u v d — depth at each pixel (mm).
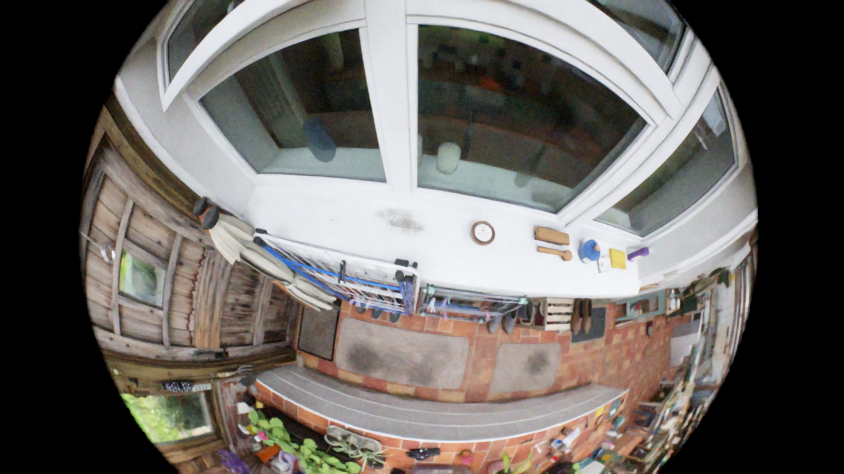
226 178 497
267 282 1102
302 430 585
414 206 635
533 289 573
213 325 570
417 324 1512
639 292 1064
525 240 593
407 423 862
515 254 575
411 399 1239
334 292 1113
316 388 1028
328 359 1356
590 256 510
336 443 539
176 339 272
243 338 819
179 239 396
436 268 588
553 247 583
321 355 1362
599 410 564
